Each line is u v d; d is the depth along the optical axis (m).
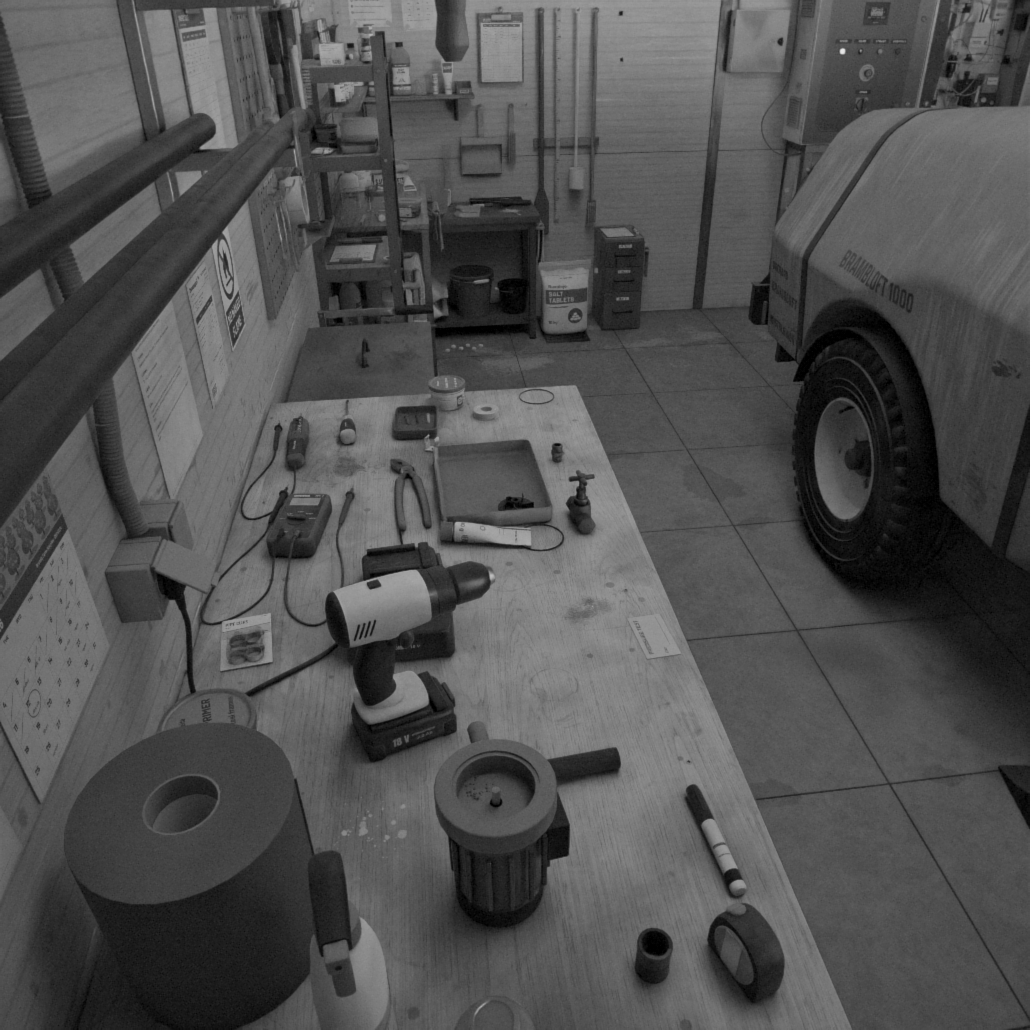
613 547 1.378
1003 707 2.280
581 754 0.976
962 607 2.653
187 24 1.358
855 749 2.166
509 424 1.769
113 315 0.472
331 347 2.268
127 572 0.902
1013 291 1.835
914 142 2.453
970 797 2.028
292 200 2.054
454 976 0.779
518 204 4.534
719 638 2.546
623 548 1.375
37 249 0.634
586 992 0.765
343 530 1.431
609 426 3.777
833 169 2.845
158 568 0.912
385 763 0.999
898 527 2.382
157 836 0.679
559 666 1.139
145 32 1.085
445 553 1.369
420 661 1.151
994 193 1.974
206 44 1.480
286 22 2.113
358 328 2.392
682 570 2.844
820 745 2.180
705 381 4.193
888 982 1.648
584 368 4.352
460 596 0.956
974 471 2.038
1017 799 1.999
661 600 1.258
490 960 0.792
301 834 0.737
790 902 0.838
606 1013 0.748
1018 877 1.838
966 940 1.718
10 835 0.662
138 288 0.516
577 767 0.966
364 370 2.127
